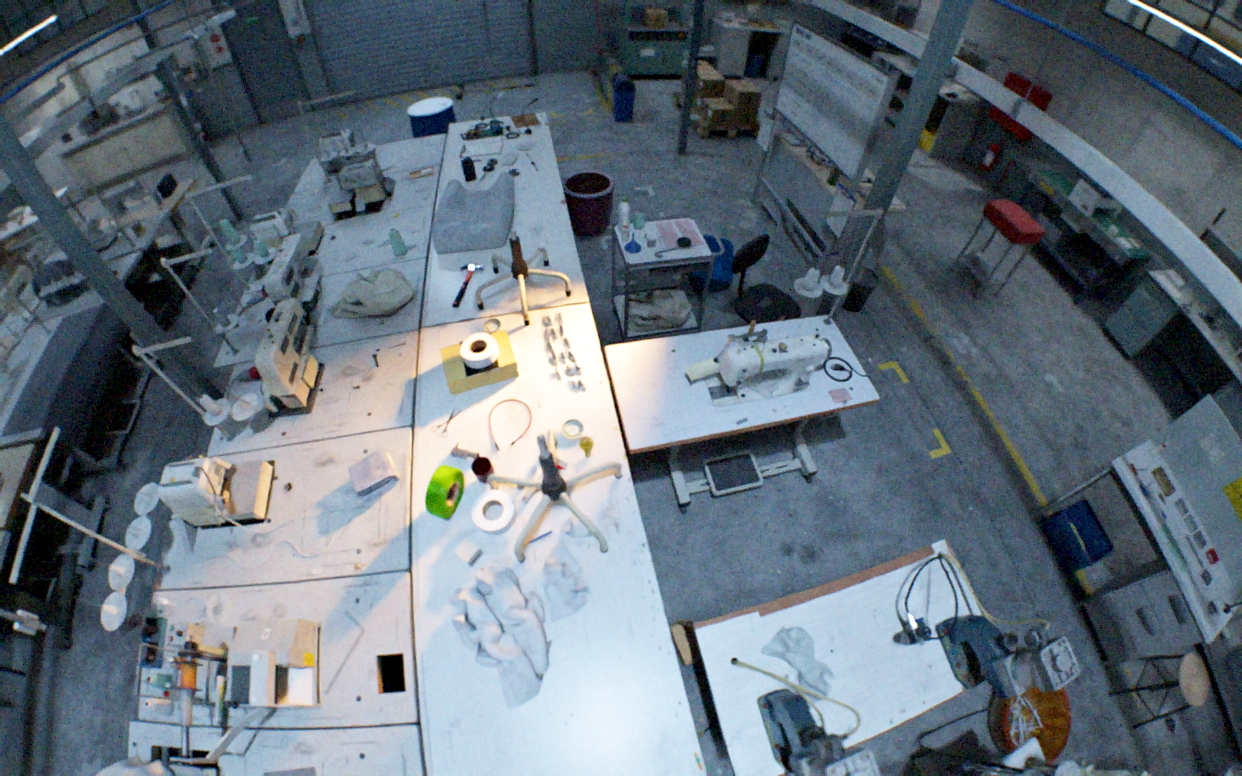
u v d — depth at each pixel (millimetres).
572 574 1490
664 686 1326
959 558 2315
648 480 2592
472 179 3000
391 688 1602
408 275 2400
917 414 2918
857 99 2554
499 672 1326
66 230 1100
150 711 974
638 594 1504
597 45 6302
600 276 3593
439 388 1978
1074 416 2946
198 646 1029
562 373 2051
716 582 2258
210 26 2342
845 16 1885
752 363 1831
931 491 2575
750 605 2188
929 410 2945
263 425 1799
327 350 2069
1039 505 2502
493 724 1228
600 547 1558
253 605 1346
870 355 3218
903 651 1389
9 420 1662
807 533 2422
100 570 1921
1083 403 3027
